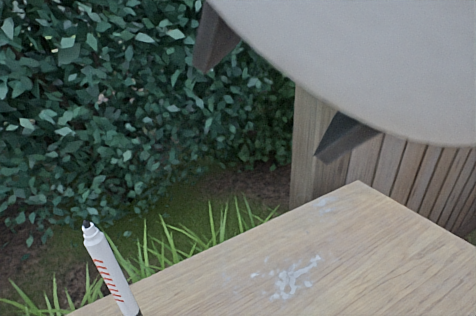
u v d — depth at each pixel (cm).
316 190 51.5
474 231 141.4
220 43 5.9
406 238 35.6
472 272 30.6
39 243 156.0
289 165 213.4
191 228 157.9
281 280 31.4
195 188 194.0
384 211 40.4
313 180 49.5
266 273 32.4
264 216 163.0
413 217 38.9
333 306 28.3
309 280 31.1
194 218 165.4
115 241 153.1
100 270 21.6
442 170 80.9
